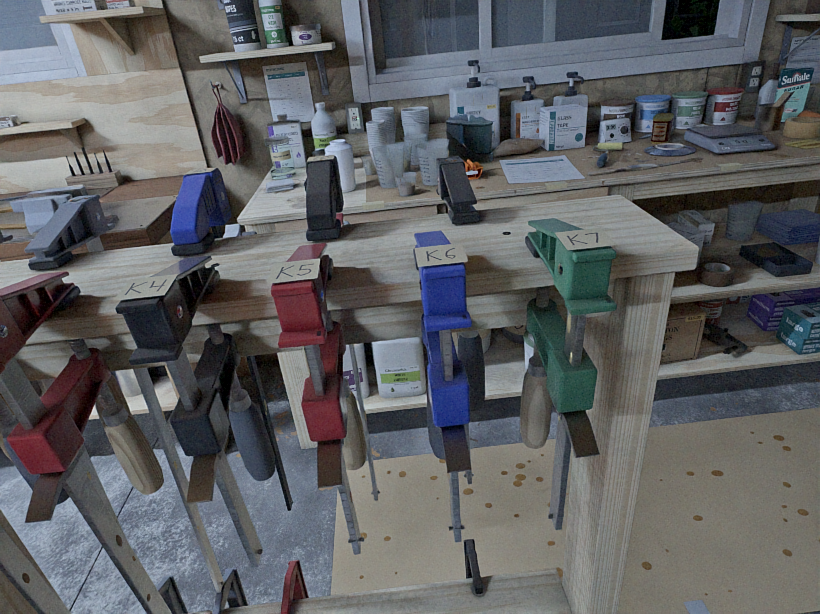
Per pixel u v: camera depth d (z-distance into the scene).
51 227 0.483
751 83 1.946
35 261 0.461
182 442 0.363
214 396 0.371
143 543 1.607
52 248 0.472
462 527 0.463
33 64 1.797
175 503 1.736
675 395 1.985
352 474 1.774
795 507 1.511
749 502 1.539
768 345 1.962
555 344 0.387
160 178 1.979
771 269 1.777
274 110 1.920
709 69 1.964
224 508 1.699
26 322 0.359
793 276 1.757
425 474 1.745
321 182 0.480
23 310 0.357
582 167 1.592
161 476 0.504
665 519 1.514
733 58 1.940
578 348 0.355
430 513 1.606
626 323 0.446
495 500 1.627
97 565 1.552
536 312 0.424
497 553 1.467
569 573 0.712
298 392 1.786
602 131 1.807
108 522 0.429
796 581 1.324
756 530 1.458
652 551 1.431
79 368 0.412
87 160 1.893
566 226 0.366
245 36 1.684
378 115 1.849
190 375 0.358
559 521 0.456
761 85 2.005
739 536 1.446
